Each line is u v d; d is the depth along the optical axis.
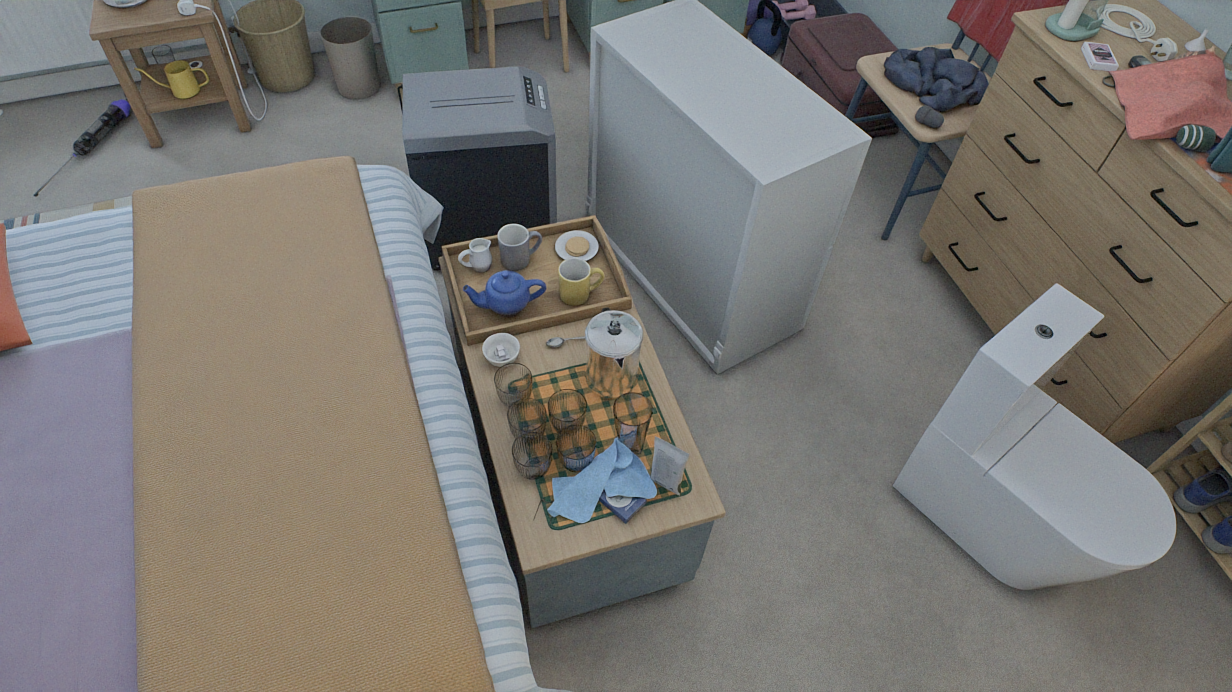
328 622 1.372
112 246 1.926
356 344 1.731
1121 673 1.972
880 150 3.169
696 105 2.068
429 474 1.554
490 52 3.233
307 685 1.310
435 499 1.523
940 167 3.117
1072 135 2.019
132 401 1.630
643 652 1.981
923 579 2.111
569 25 3.646
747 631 2.018
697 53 2.209
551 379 1.916
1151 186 1.835
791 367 2.518
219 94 3.024
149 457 1.554
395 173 2.135
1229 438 2.025
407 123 2.286
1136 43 2.025
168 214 1.966
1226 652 2.006
